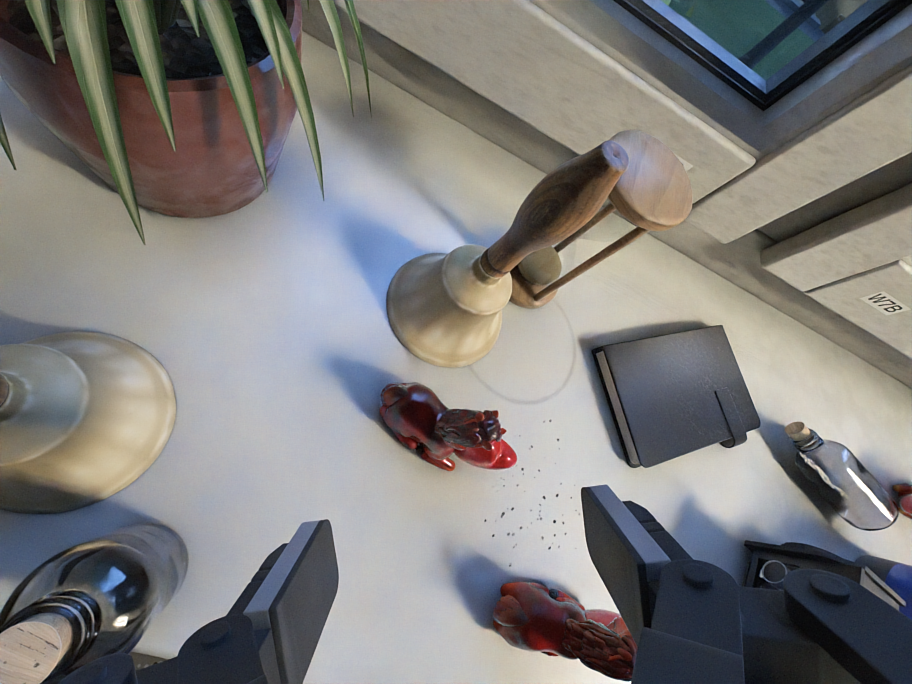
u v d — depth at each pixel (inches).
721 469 13.20
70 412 6.00
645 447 11.64
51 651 3.99
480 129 13.60
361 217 11.12
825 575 2.80
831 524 14.32
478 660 8.98
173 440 8.14
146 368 8.01
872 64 8.90
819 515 14.23
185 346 8.69
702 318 15.03
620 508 4.09
